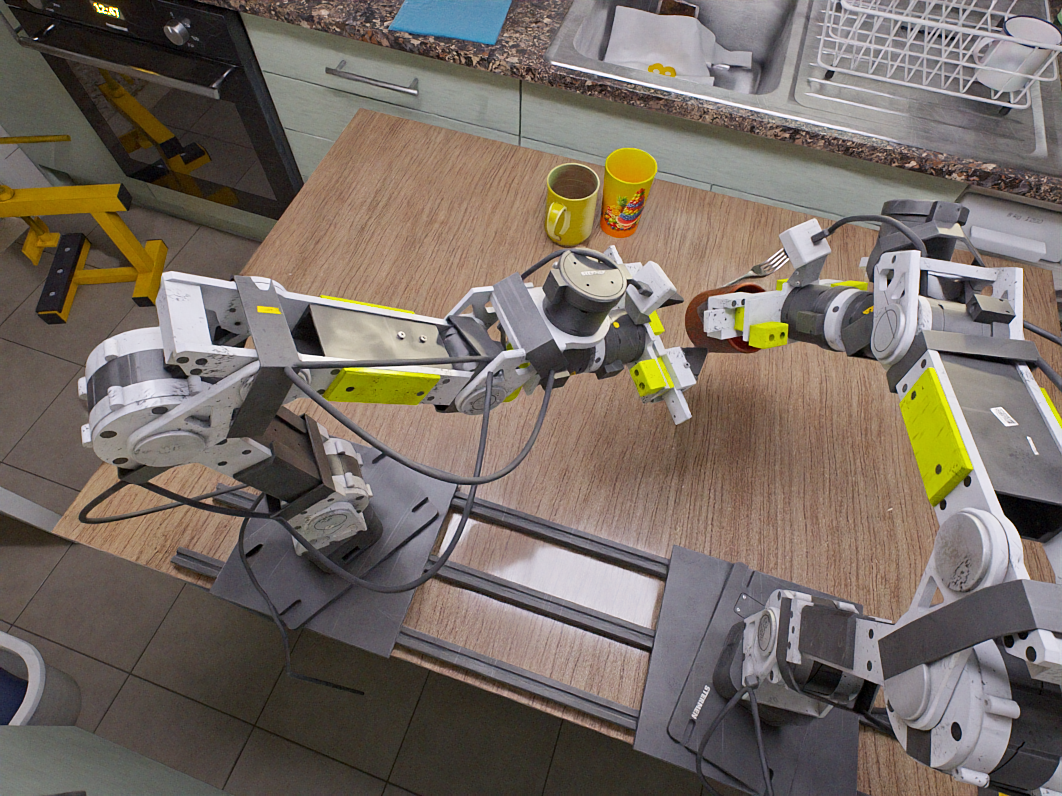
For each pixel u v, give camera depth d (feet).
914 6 3.971
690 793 4.289
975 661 1.046
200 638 4.711
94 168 6.211
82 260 6.462
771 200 3.879
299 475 1.700
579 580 2.482
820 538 2.592
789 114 3.369
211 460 1.492
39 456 5.417
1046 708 1.009
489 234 3.407
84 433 1.295
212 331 1.433
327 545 2.199
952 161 3.224
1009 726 1.005
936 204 1.579
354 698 4.530
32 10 4.473
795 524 2.620
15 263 6.481
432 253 3.329
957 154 3.242
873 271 1.649
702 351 2.179
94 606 4.810
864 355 1.795
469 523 2.589
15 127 6.071
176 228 6.780
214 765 4.308
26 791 2.643
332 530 2.104
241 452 1.515
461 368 1.683
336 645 4.706
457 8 3.814
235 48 4.128
